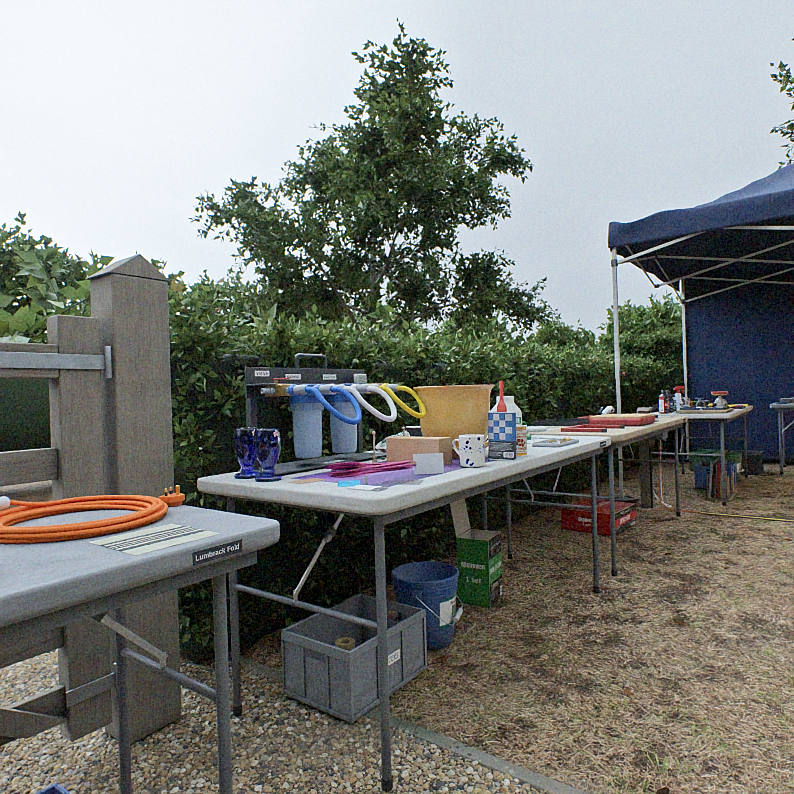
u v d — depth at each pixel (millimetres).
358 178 16847
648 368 7248
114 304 1614
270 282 18346
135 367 1659
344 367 2592
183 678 1171
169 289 45985
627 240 4712
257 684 1951
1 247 40564
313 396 1867
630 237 4698
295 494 1465
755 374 6768
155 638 1687
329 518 2575
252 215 17281
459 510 2724
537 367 4133
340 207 16444
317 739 1634
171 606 1731
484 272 20441
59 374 1509
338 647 1796
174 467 1941
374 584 2853
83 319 1559
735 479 5406
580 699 1791
